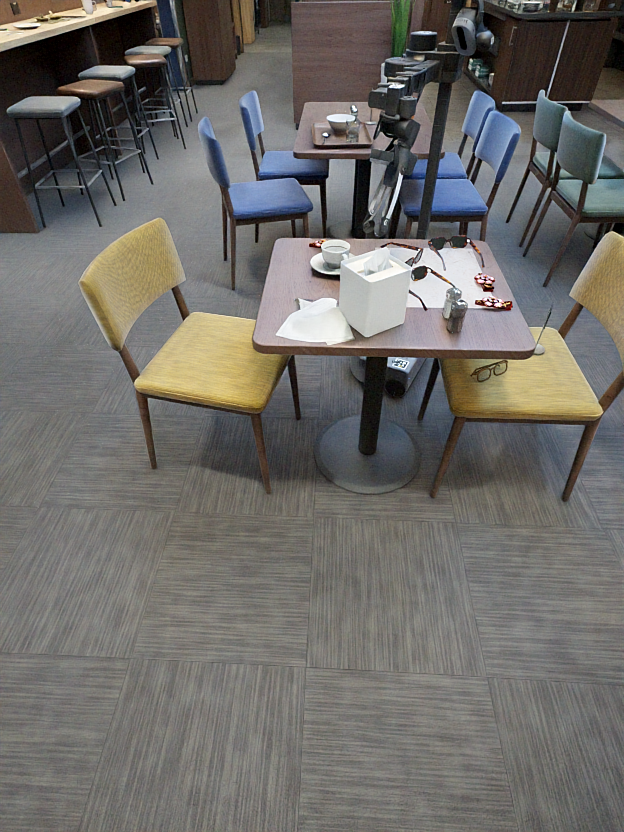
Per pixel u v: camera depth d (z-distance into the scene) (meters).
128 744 1.240
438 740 1.239
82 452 1.966
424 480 1.844
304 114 2.953
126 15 5.570
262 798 1.159
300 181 3.098
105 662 1.383
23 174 3.725
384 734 1.249
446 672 1.354
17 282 2.994
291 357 1.845
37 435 2.039
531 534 1.670
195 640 1.423
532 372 1.557
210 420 2.094
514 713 1.281
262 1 12.256
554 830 1.115
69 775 1.196
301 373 2.322
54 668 1.374
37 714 1.292
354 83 5.153
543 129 2.905
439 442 1.986
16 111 3.110
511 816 1.132
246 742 1.240
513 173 4.352
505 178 4.261
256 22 11.131
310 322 1.244
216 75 7.276
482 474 1.863
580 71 5.610
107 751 1.230
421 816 1.133
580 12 5.263
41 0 4.199
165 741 1.244
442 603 1.496
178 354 1.652
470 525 1.698
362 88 5.179
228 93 6.932
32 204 3.924
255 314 2.707
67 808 1.151
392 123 1.303
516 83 5.713
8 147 3.813
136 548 1.646
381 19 4.788
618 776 1.185
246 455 1.945
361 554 1.620
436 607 1.487
